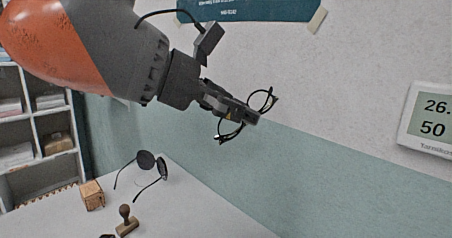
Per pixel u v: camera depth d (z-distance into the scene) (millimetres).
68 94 1567
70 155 1963
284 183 437
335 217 365
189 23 566
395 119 275
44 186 1830
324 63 337
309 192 397
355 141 321
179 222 496
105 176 640
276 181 451
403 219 285
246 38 443
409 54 251
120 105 1076
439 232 259
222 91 331
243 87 473
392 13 256
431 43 235
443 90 223
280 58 395
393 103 274
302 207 414
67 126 1894
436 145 235
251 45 437
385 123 285
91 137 1833
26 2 198
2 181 1476
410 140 253
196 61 315
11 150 1468
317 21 330
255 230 481
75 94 1903
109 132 1329
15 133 1596
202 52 314
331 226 373
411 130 250
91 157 2030
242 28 445
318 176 379
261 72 432
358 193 329
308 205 403
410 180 272
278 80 407
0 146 1543
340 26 308
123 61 247
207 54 311
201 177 652
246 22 435
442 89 224
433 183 255
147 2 708
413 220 276
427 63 240
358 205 331
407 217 281
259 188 490
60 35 208
